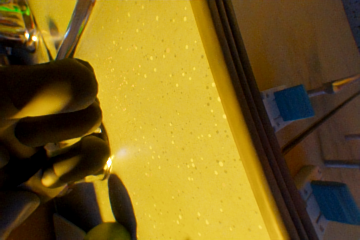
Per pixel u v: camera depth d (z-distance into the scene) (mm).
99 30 245
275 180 140
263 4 289
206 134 158
